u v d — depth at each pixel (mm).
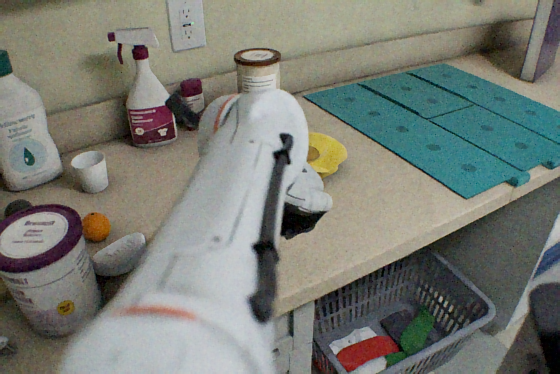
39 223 554
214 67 1091
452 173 880
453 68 1383
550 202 1241
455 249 1658
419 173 891
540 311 243
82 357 134
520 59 1492
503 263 1469
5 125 779
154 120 957
